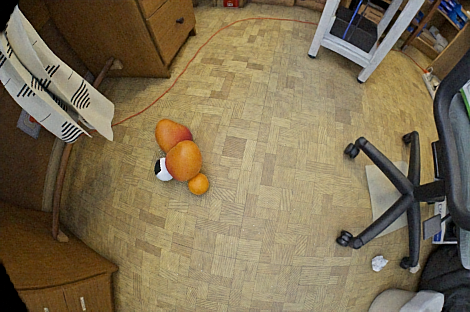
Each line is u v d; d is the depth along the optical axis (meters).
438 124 0.218
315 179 0.623
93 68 0.615
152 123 0.641
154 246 0.493
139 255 0.471
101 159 0.567
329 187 0.617
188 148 0.464
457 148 0.200
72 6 0.217
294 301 0.470
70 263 0.241
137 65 0.626
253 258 0.518
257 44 0.825
